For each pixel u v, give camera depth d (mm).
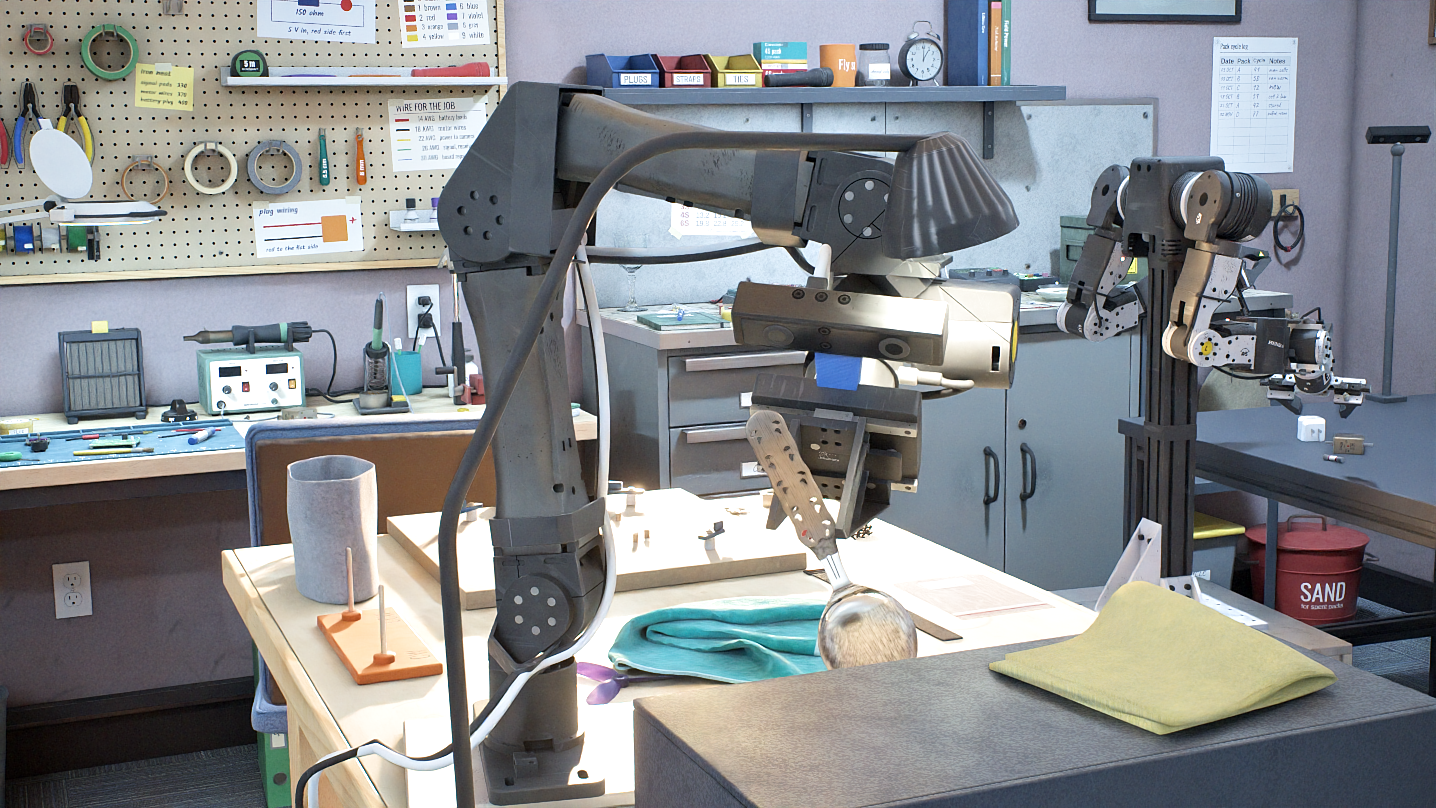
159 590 3661
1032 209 4348
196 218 3566
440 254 3770
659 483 3513
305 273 3689
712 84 3804
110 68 3465
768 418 973
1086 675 705
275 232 3630
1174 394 2848
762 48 3898
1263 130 4596
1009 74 4088
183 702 3712
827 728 670
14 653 3567
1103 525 3947
